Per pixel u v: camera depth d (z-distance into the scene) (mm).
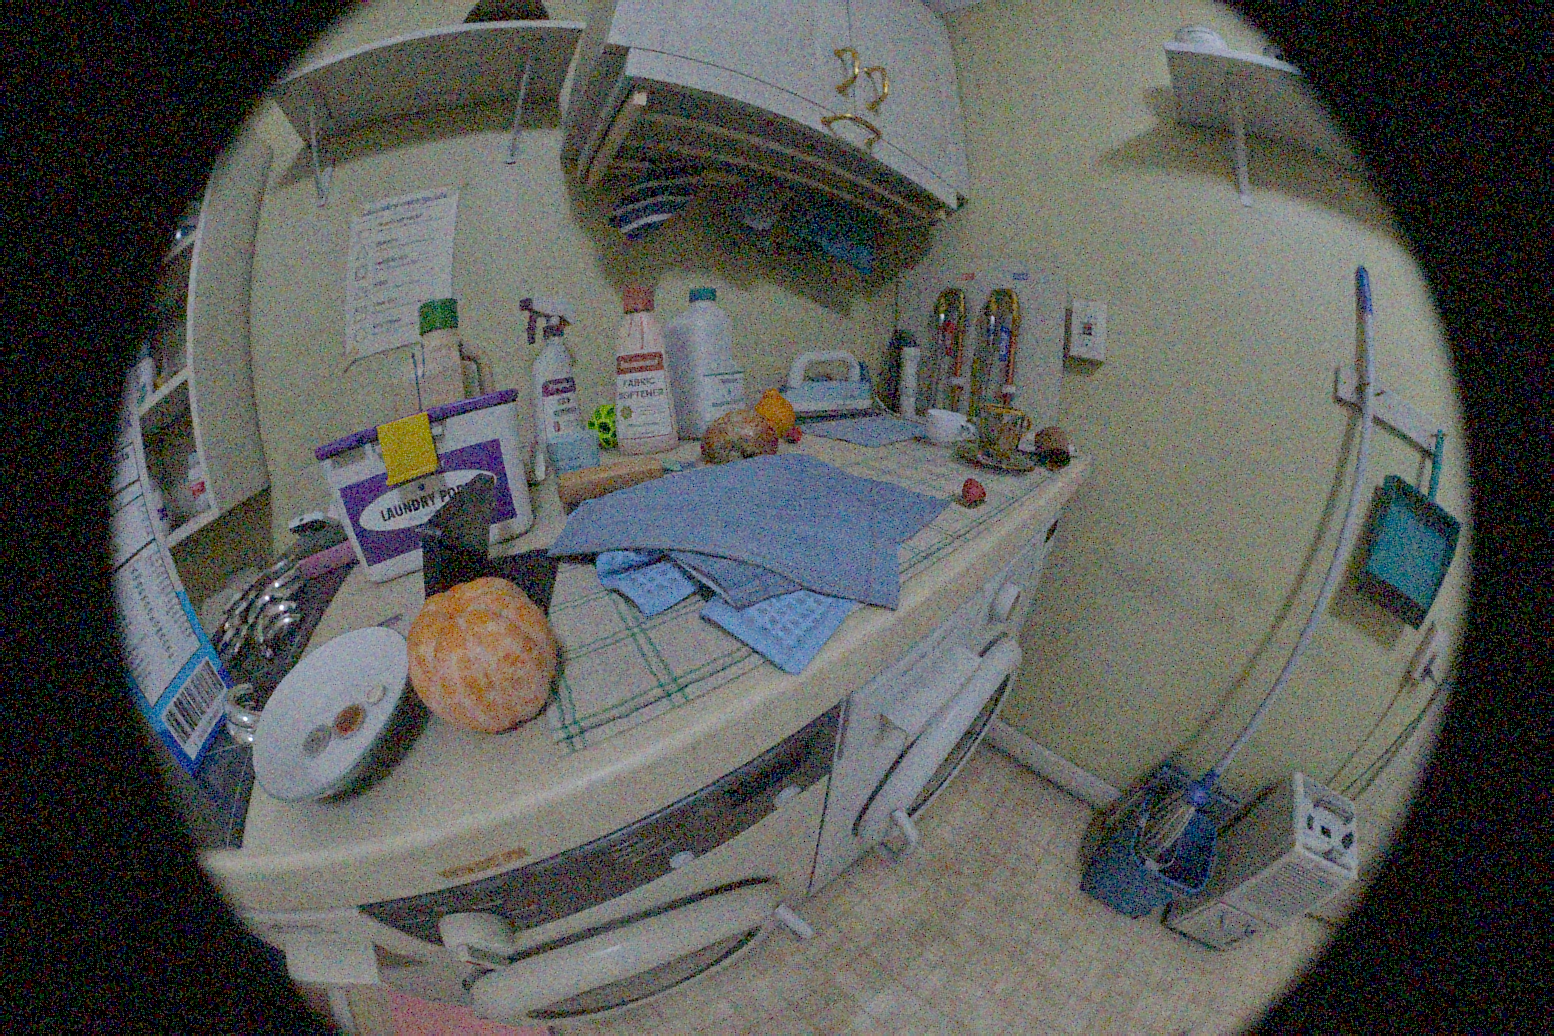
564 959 133
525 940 126
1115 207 381
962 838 712
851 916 558
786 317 804
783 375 836
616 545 214
